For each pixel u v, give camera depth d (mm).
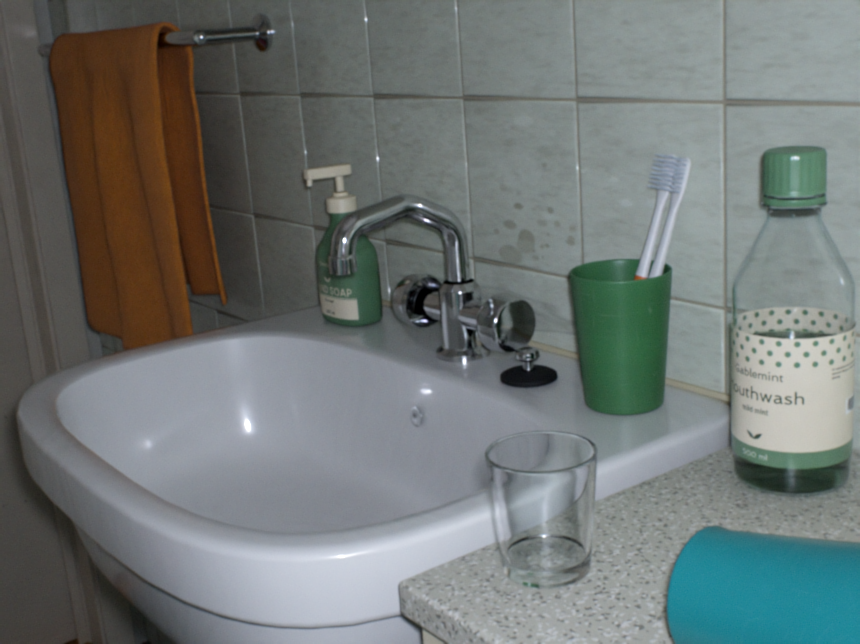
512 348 954
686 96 830
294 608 666
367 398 1069
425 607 619
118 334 1637
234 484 1111
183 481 1105
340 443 1108
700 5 802
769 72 767
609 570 632
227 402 1150
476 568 646
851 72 717
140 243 1487
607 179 915
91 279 1665
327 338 1113
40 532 2158
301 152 1312
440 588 626
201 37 1259
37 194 1945
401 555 666
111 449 1072
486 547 670
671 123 847
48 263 1976
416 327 1057
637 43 857
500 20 979
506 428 894
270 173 1386
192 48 1489
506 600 608
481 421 926
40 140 1932
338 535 678
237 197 1475
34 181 1938
